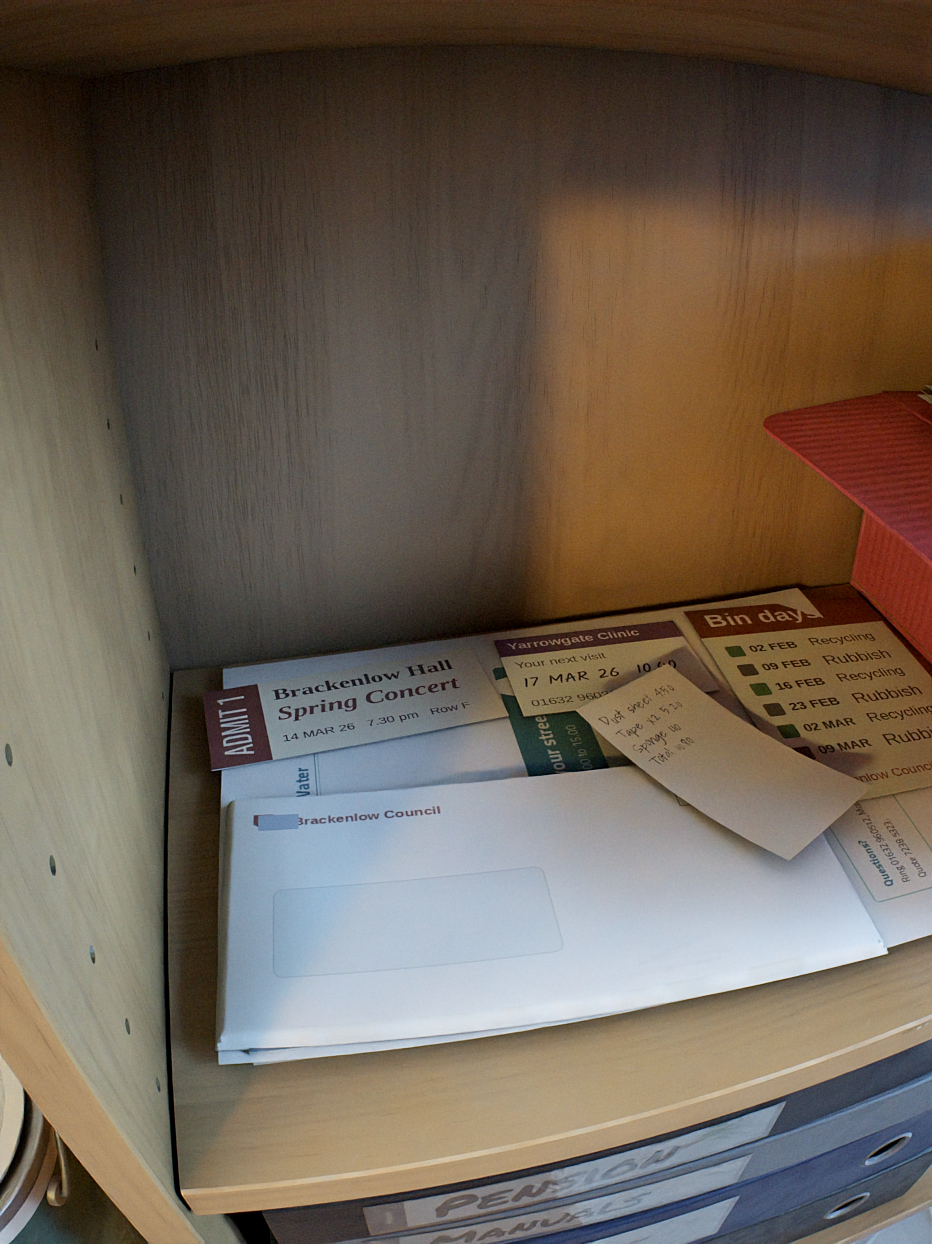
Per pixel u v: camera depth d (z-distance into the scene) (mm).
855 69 276
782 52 252
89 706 254
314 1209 270
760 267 400
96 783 248
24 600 199
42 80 220
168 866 332
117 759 283
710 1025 273
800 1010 275
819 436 393
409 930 295
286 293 362
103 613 293
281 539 421
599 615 484
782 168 375
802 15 148
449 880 314
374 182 345
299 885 311
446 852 325
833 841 331
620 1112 248
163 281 347
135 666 343
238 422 387
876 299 420
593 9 178
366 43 291
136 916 268
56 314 251
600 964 282
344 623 452
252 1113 247
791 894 303
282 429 394
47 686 211
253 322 366
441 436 413
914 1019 267
